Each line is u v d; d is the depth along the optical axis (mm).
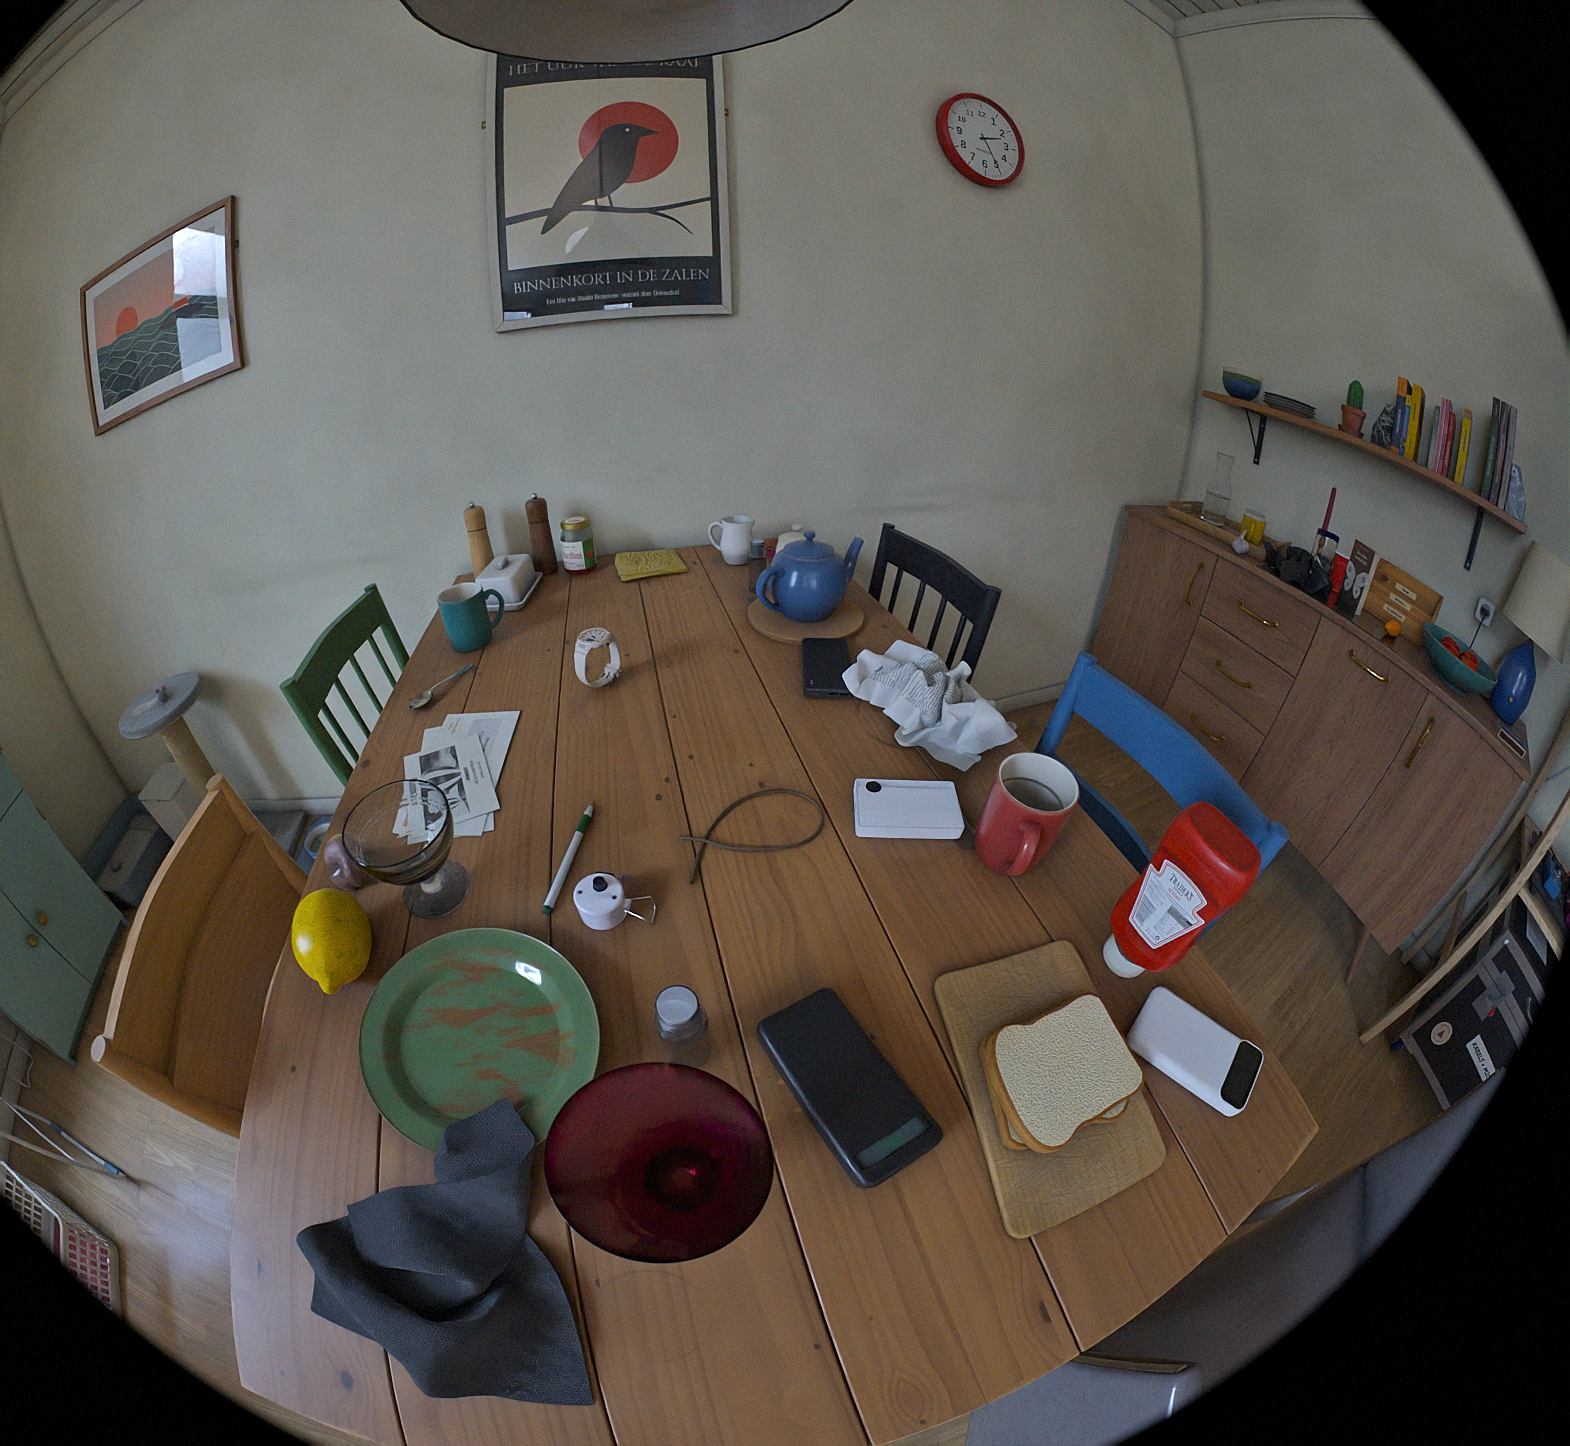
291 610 1096
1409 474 544
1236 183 750
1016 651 1666
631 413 1079
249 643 1101
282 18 341
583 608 961
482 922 404
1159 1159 153
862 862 460
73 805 875
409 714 680
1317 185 448
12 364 440
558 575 1111
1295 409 833
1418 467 449
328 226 713
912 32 675
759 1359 100
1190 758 425
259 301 740
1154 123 782
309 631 1134
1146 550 1362
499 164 745
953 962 356
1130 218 972
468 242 823
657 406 1083
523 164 757
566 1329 113
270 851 459
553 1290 139
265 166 577
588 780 571
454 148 706
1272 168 575
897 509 1317
